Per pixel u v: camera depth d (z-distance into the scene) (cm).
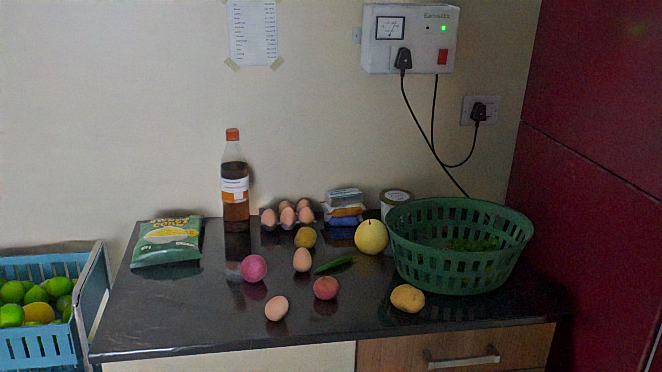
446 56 127.4
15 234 138.1
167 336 99.3
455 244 120.3
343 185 148.2
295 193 146.7
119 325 101.8
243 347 99.3
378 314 107.4
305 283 116.7
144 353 96.1
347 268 122.9
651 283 97.9
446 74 139.9
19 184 132.9
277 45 129.4
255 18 126.0
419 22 123.5
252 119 136.1
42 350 116.9
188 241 124.2
